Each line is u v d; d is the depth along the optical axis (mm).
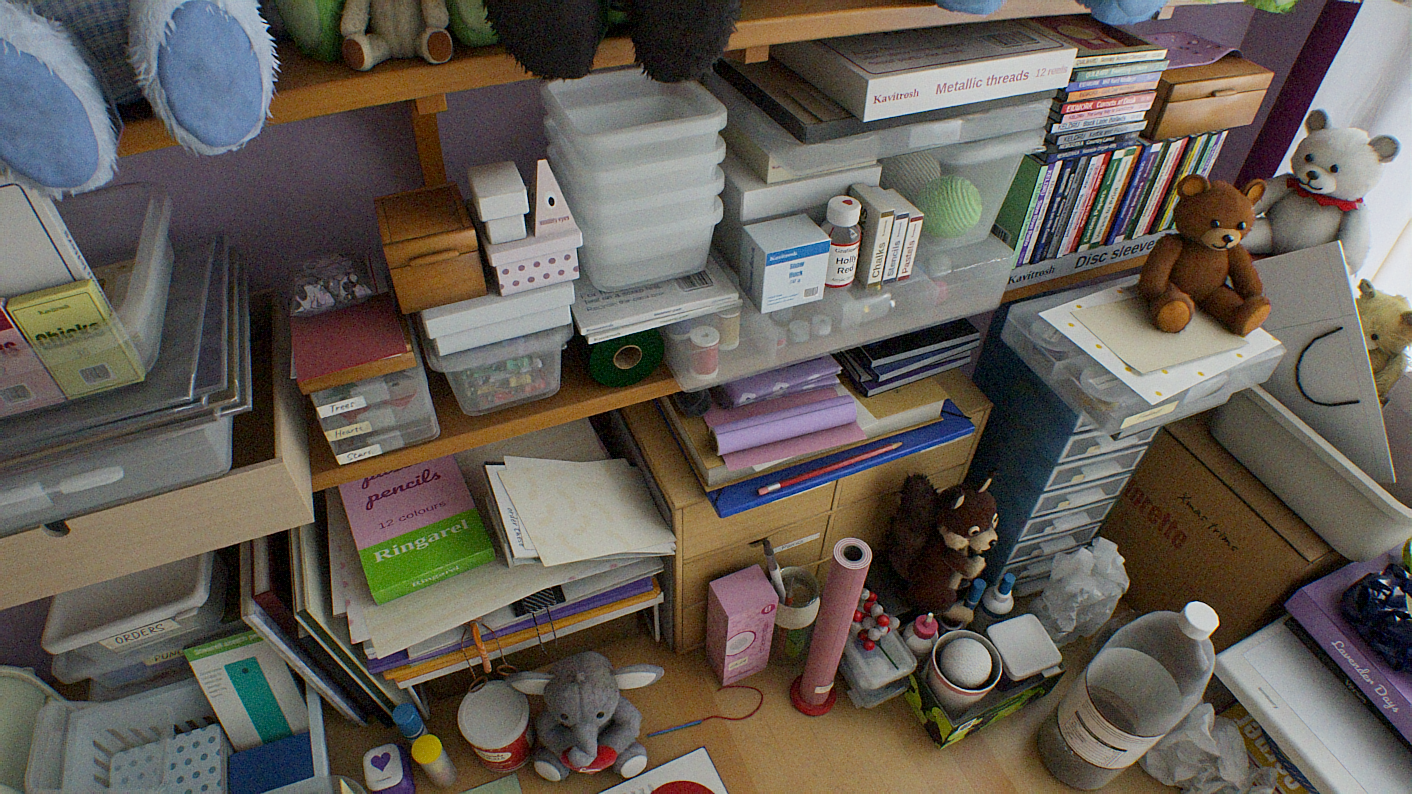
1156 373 709
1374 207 886
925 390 846
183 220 666
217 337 536
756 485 799
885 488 938
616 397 715
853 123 591
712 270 705
